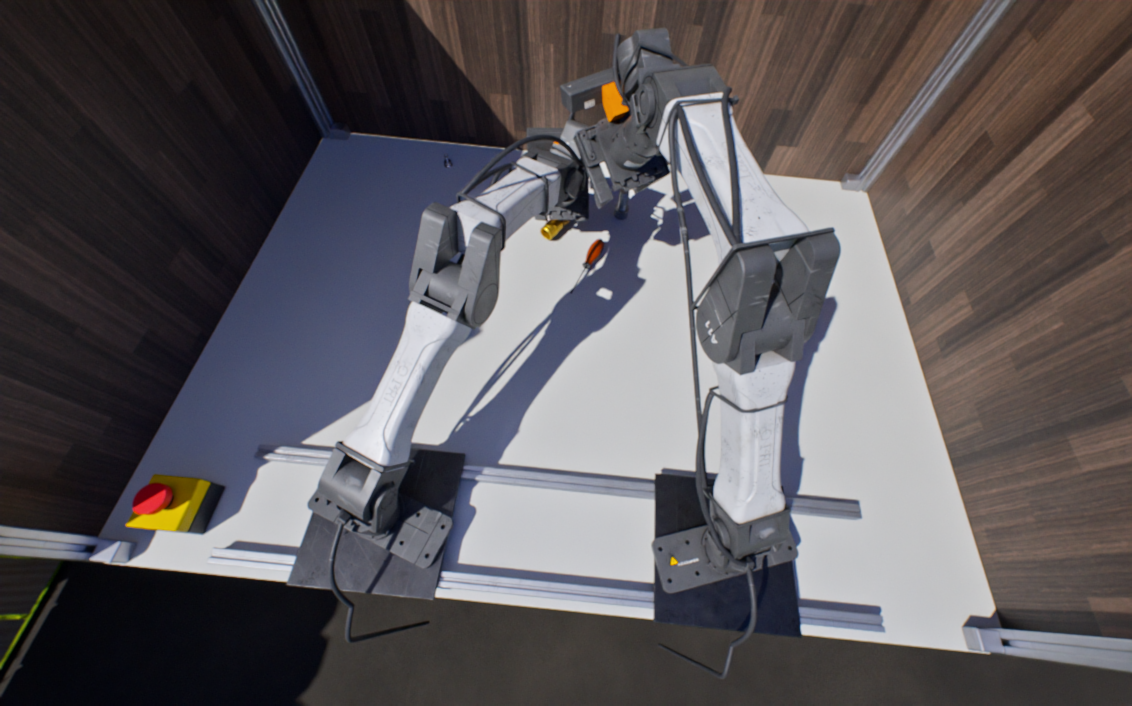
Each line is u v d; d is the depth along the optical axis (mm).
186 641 1247
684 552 619
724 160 400
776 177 1050
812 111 912
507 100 950
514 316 833
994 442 664
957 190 779
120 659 1221
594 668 1260
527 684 1236
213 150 752
